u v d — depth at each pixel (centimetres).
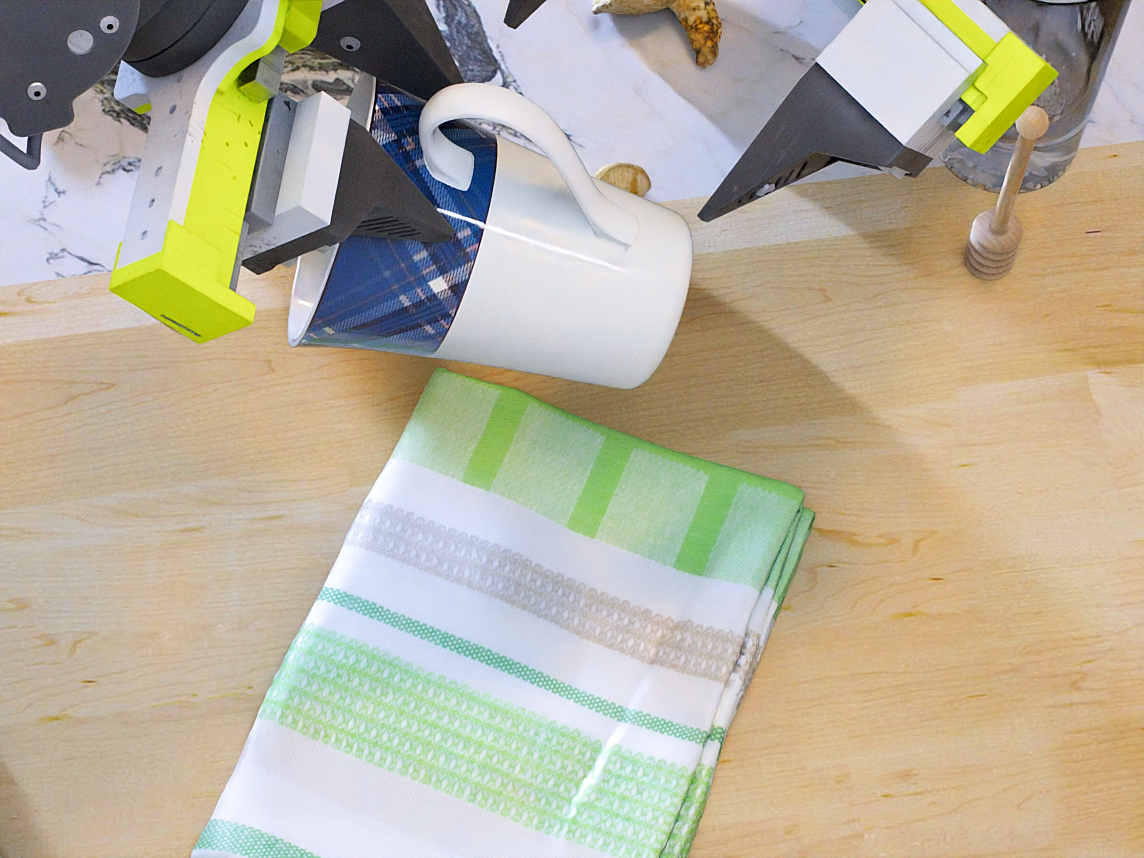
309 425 102.3
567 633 96.9
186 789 95.8
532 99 109.1
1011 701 97.1
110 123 108.7
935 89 73.0
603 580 97.9
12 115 60.5
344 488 101.1
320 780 94.5
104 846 94.9
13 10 58.6
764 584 97.1
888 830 95.0
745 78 109.4
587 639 96.9
